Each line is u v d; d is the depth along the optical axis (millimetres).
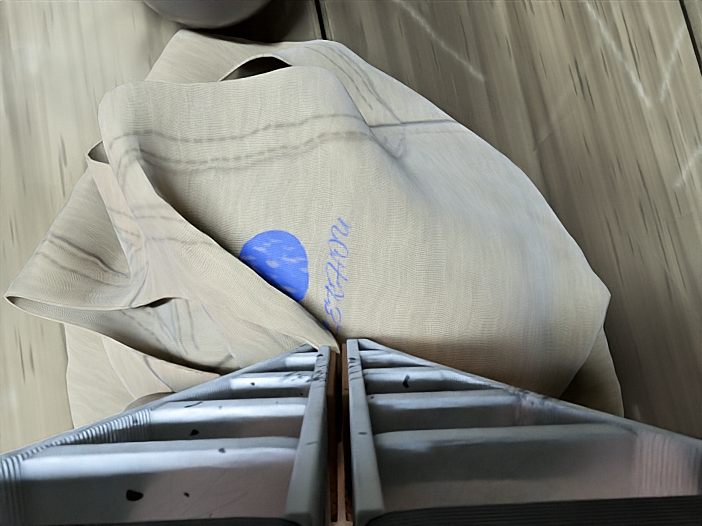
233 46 173
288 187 111
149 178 103
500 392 63
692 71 197
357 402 60
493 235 125
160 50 184
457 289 112
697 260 186
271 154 114
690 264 186
